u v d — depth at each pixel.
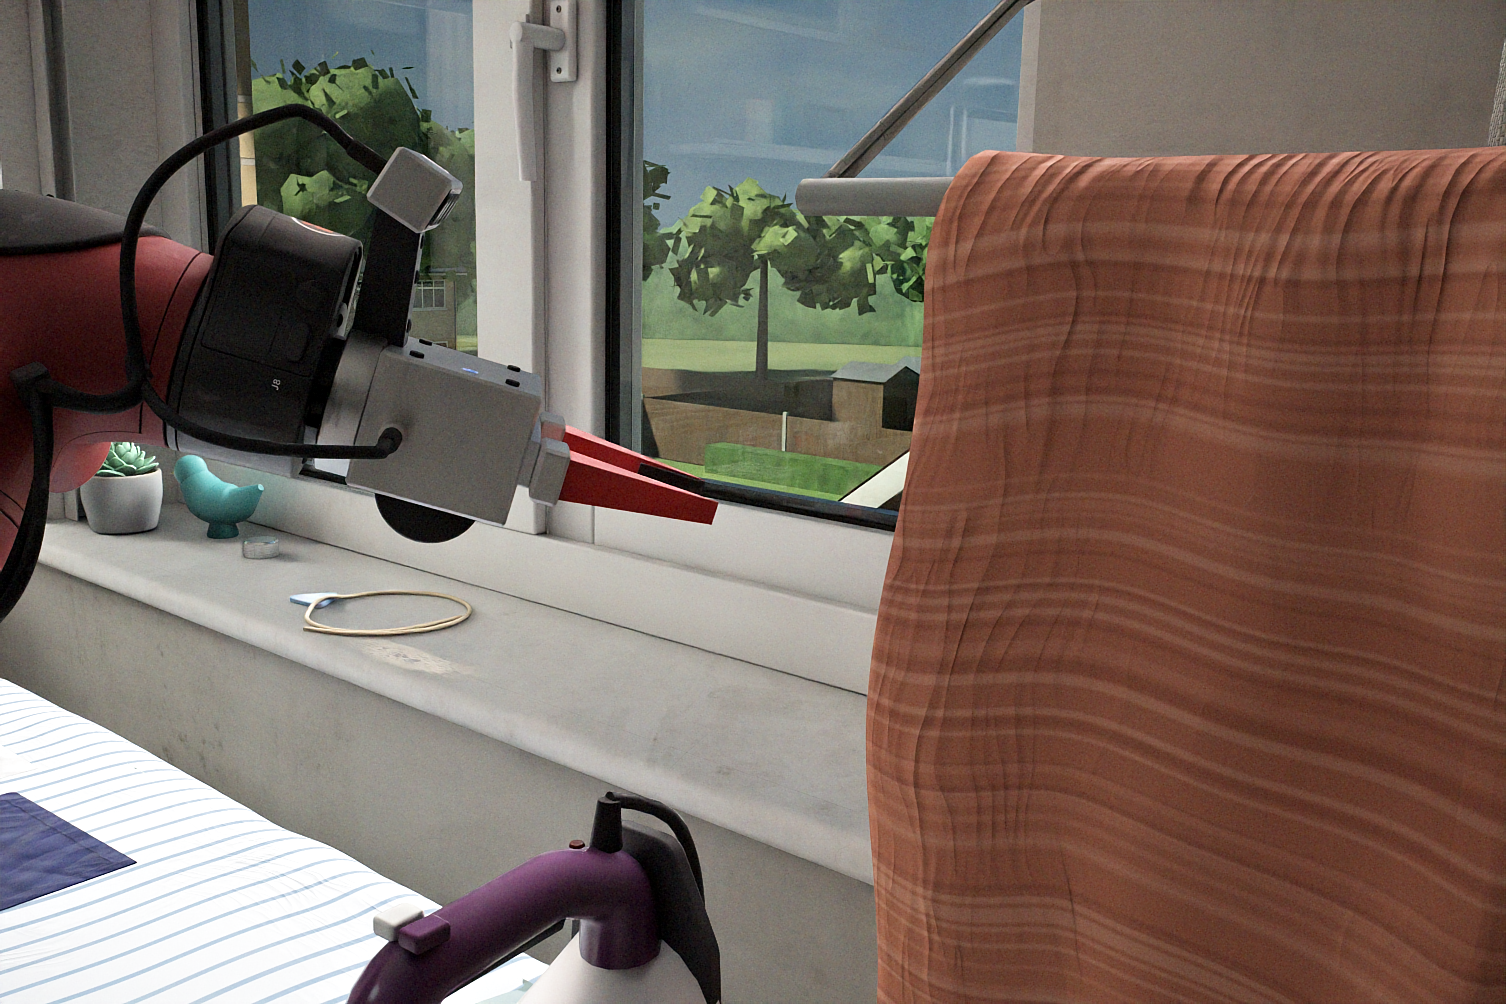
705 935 0.600
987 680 0.390
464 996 0.701
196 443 0.559
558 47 1.151
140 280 0.537
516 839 1.039
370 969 0.505
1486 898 0.299
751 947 0.891
